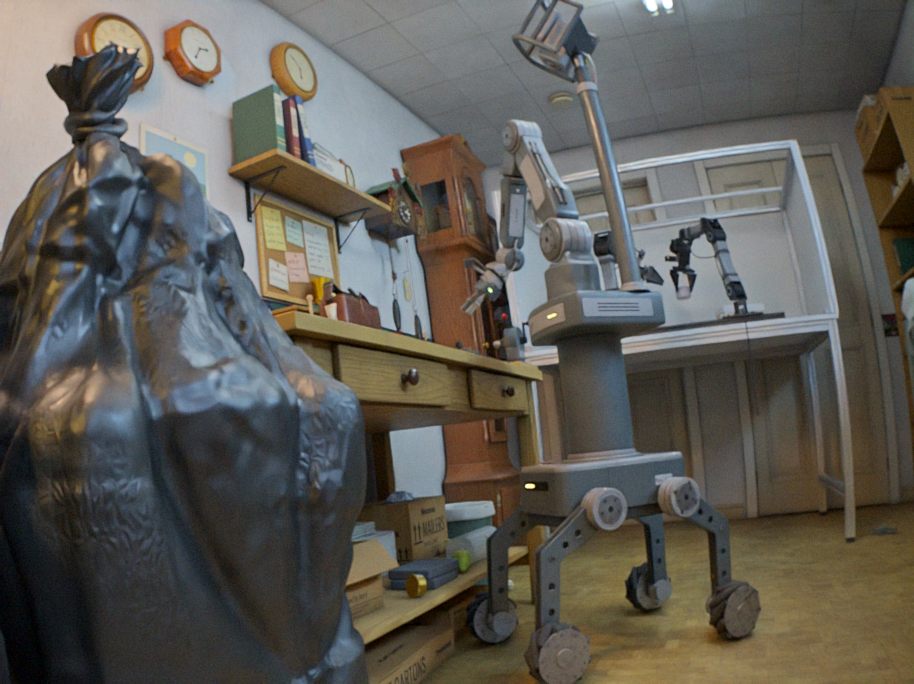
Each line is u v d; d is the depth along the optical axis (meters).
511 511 3.021
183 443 0.640
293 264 2.205
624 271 1.462
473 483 2.950
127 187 0.691
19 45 1.317
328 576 0.770
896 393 2.717
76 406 0.565
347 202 2.319
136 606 0.577
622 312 1.439
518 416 2.188
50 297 0.648
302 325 1.066
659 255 3.375
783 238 2.948
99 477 0.558
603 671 1.415
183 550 0.634
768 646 1.306
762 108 2.886
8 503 0.563
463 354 1.622
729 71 2.562
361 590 1.479
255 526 0.686
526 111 3.231
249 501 0.679
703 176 3.261
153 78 1.711
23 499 0.559
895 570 1.583
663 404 3.640
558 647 1.341
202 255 0.735
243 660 0.678
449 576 1.763
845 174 2.741
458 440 3.043
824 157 2.813
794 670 1.123
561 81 2.883
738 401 3.288
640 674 1.344
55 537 0.560
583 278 1.550
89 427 0.555
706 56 2.463
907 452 2.692
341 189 2.192
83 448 0.554
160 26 1.735
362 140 2.735
